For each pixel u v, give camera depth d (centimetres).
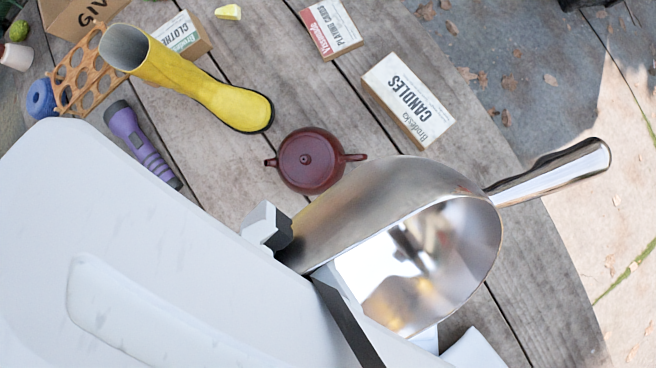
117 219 7.2
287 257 15.2
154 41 35.6
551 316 52.0
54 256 5.3
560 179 19.6
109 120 52.9
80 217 6.3
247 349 7.9
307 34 53.7
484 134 51.8
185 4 55.6
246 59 55.0
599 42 118.7
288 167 49.8
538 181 19.8
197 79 45.9
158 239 7.8
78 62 58.8
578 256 125.9
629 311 123.5
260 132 54.2
